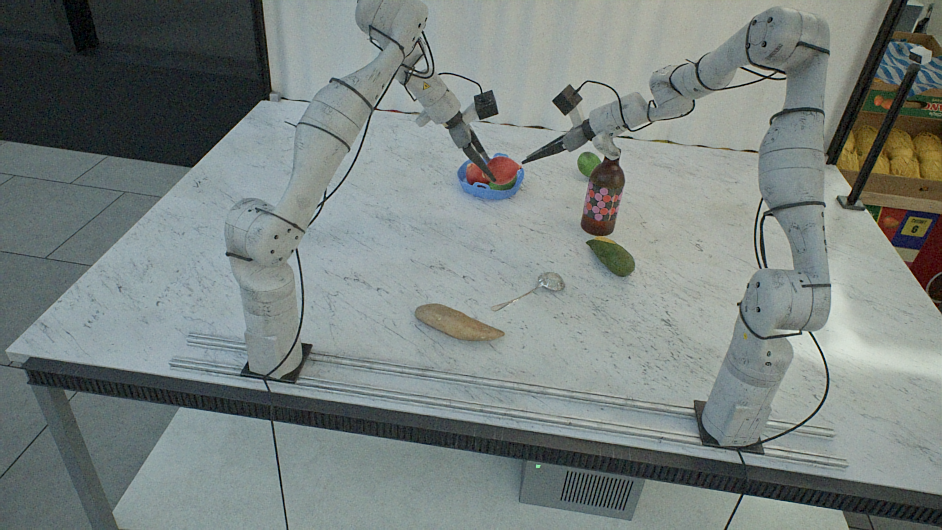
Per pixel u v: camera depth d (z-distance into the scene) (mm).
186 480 1776
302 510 1723
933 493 1132
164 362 1267
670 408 1219
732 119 2150
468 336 1337
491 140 2149
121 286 1442
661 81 1345
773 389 1076
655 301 1509
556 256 1632
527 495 1755
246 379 1236
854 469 1158
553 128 2242
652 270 1608
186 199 1746
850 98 2040
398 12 1082
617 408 1236
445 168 1973
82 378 1236
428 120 1553
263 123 2151
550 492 1734
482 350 1344
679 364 1345
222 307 1405
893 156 2309
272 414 1166
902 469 1164
